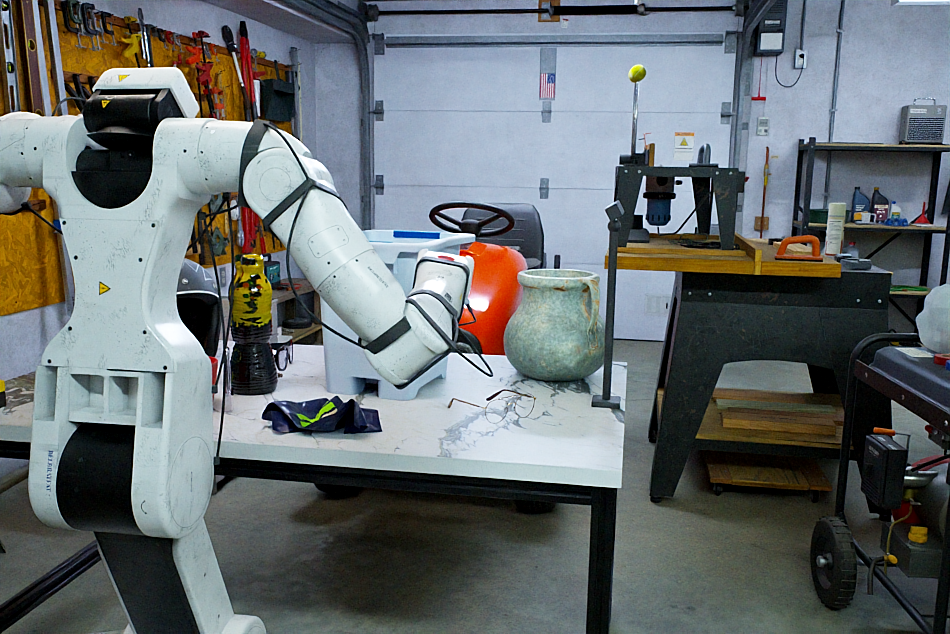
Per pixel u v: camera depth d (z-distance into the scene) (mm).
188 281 2080
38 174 1193
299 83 6054
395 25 6217
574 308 2013
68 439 1194
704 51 5829
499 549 2824
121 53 4001
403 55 6187
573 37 5960
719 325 3142
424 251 1500
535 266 4038
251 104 5226
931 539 2286
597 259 6201
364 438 1613
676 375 3182
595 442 1613
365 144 6287
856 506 3239
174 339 1196
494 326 2835
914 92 5701
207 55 4704
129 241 1166
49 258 3582
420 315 1133
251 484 3352
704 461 3706
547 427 1700
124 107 1181
